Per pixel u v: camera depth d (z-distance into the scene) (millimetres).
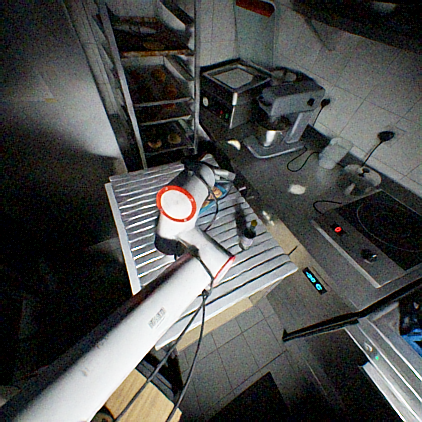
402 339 769
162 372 1338
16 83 833
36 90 863
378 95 1109
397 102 1058
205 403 1277
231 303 797
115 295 1574
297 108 1169
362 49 1124
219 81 1426
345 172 1152
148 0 1311
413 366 722
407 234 916
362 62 1134
